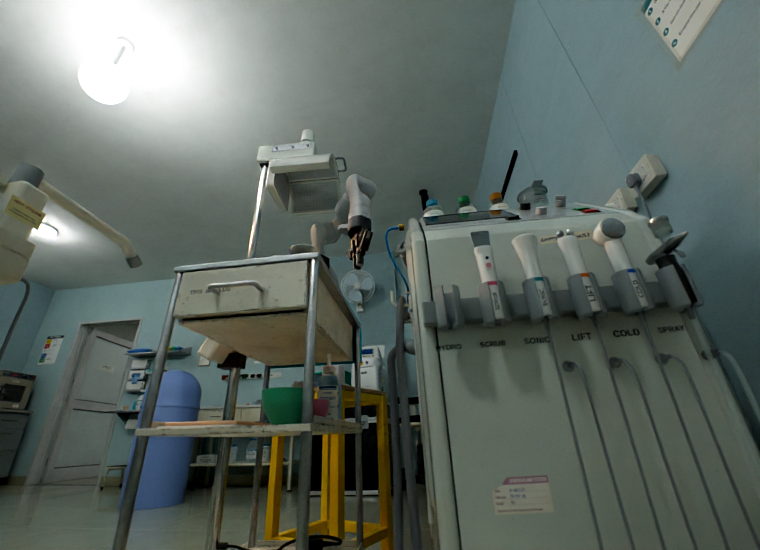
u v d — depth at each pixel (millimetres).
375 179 3149
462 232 648
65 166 2785
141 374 4126
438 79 2270
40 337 4645
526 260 533
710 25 727
